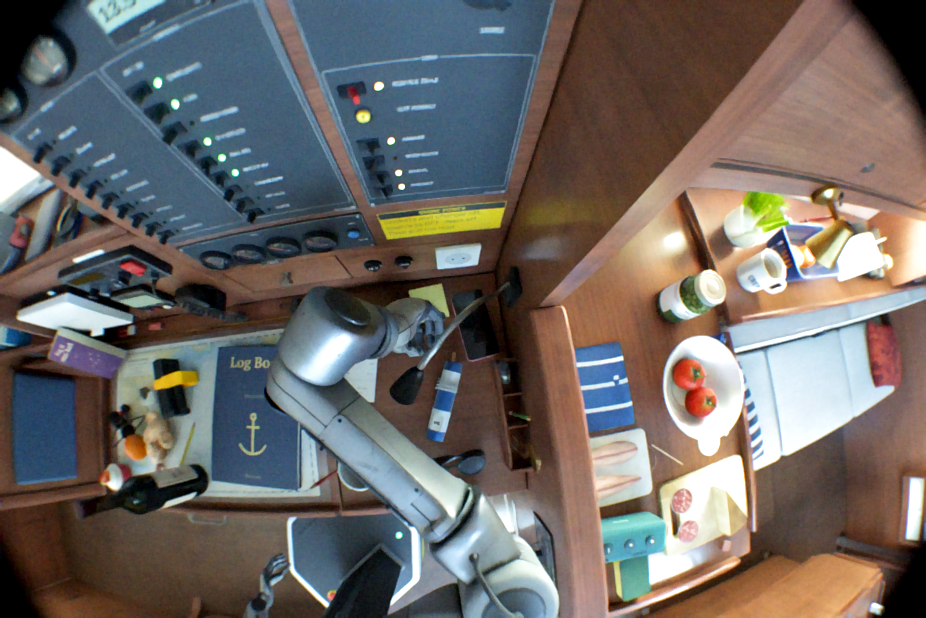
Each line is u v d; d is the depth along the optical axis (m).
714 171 0.267
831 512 1.279
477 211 0.452
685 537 0.523
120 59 0.132
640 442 0.574
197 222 0.353
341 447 0.288
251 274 0.537
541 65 0.229
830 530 1.249
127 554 1.153
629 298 0.653
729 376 0.561
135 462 0.571
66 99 0.132
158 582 1.135
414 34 0.190
